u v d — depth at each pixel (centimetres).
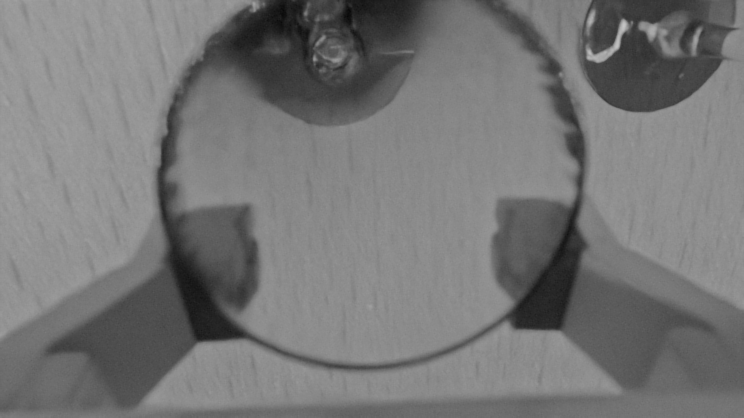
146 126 22.2
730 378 5.8
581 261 7.9
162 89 21.7
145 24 20.7
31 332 6.6
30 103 21.4
